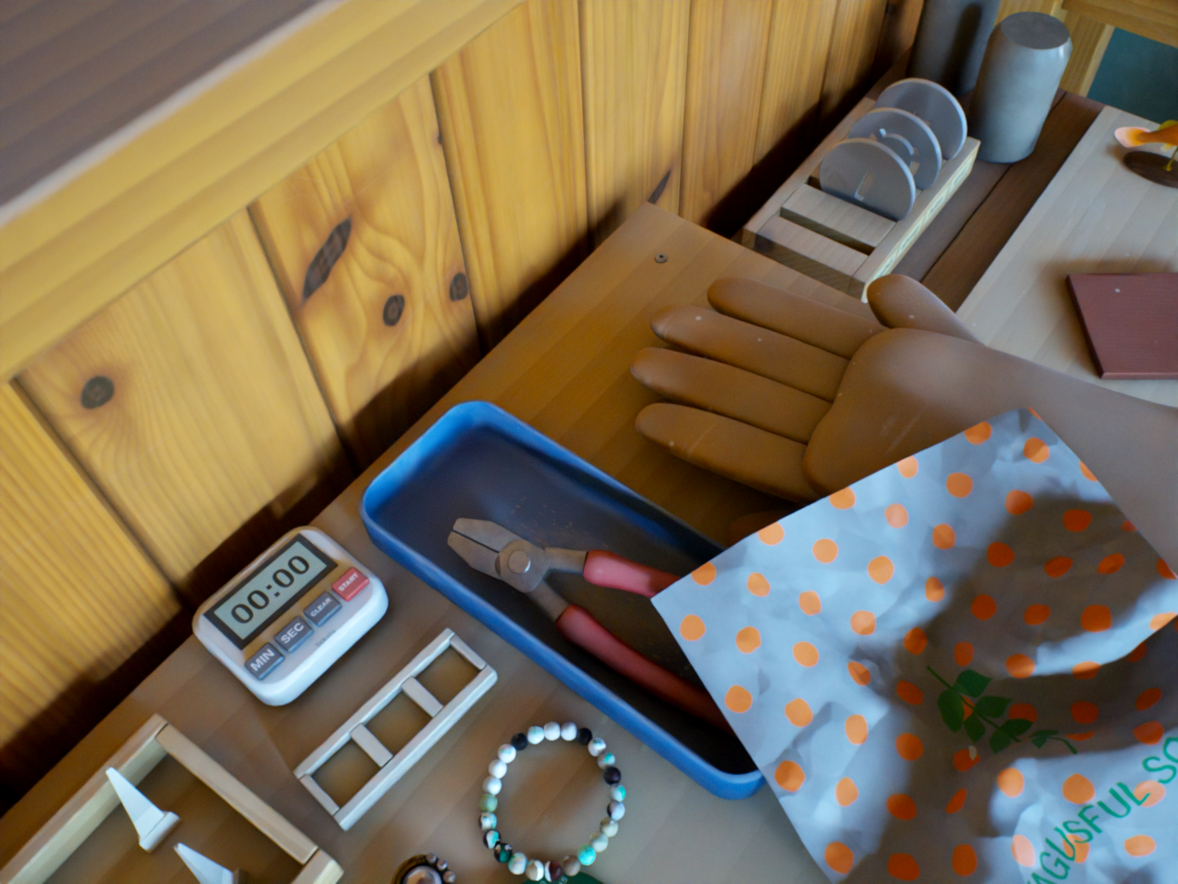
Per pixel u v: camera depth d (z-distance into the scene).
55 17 0.123
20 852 0.420
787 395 0.539
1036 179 0.877
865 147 0.776
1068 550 0.454
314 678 0.480
